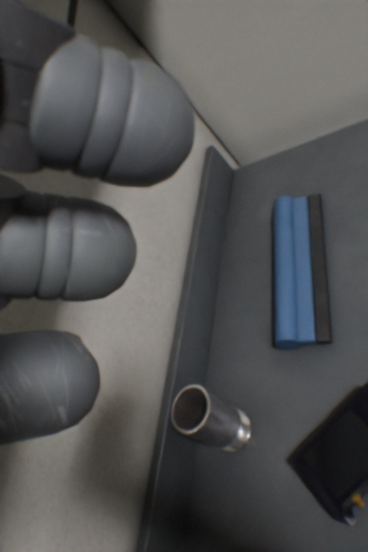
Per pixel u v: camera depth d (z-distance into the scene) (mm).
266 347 530
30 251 68
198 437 450
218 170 686
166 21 578
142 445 478
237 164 776
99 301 469
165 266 566
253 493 457
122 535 435
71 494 400
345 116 655
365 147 582
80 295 75
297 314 505
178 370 522
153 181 64
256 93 647
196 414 495
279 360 511
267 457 466
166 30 588
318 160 621
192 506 491
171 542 462
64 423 77
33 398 72
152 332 524
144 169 61
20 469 367
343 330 481
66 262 70
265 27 563
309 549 403
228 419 462
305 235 555
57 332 84
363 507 392
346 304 493
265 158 691
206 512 478
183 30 584
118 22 585
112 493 435
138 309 513
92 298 78
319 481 401
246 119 689
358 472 387
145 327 516
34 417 73
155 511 453
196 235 609
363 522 387
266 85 633
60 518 387
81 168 60
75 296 75
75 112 54
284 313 504
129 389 478
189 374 537
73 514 397
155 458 476
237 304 587
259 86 636
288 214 576
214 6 552
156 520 451
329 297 510
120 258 75
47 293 73
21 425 72
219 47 596
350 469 391
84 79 54
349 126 616
